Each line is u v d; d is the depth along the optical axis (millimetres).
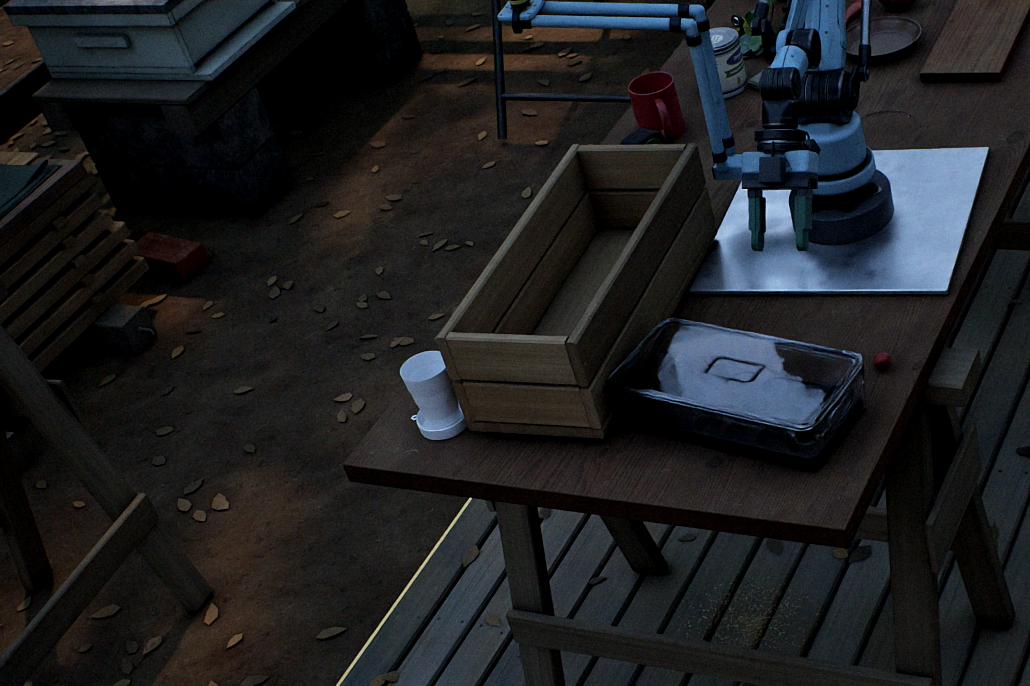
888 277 2485
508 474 2323
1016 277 3773
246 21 4670
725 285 2555
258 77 4651
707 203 2614
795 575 3179
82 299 4216
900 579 2513
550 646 2863
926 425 2392
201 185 4713
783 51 2337
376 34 5111
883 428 2238
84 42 4511
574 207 2625
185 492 3770
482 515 3503
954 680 2903
